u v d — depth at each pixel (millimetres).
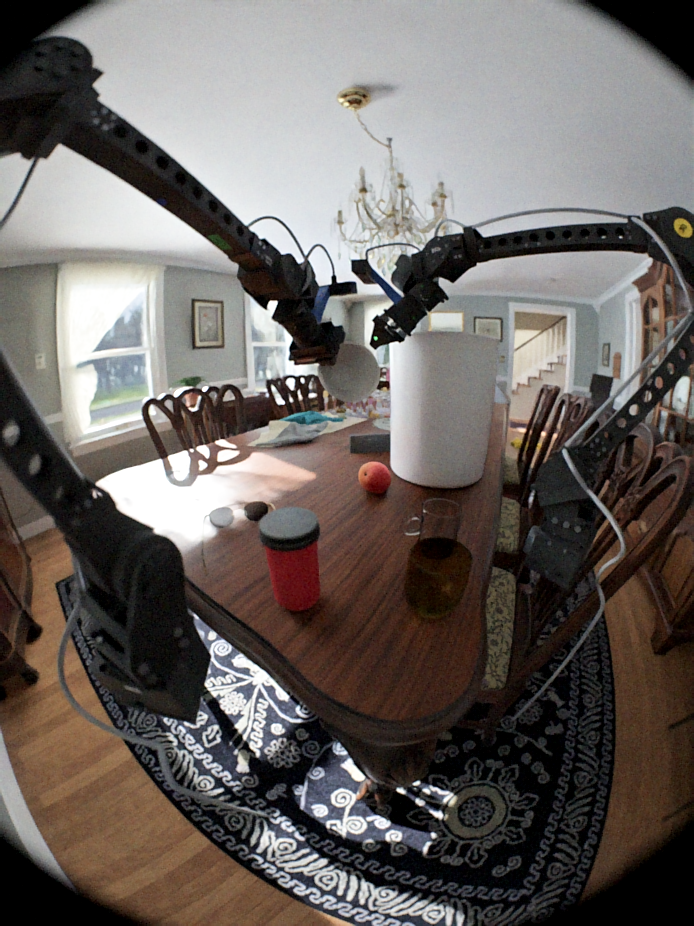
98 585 165
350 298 4966
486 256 362
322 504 620
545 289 3008
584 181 737
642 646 614
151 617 168
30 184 412
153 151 118
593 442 295
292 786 452
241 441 1125
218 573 398
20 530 1341
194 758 486
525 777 362
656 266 764
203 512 579
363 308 4966
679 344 163
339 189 1399
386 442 952
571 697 576
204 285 2616
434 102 557
